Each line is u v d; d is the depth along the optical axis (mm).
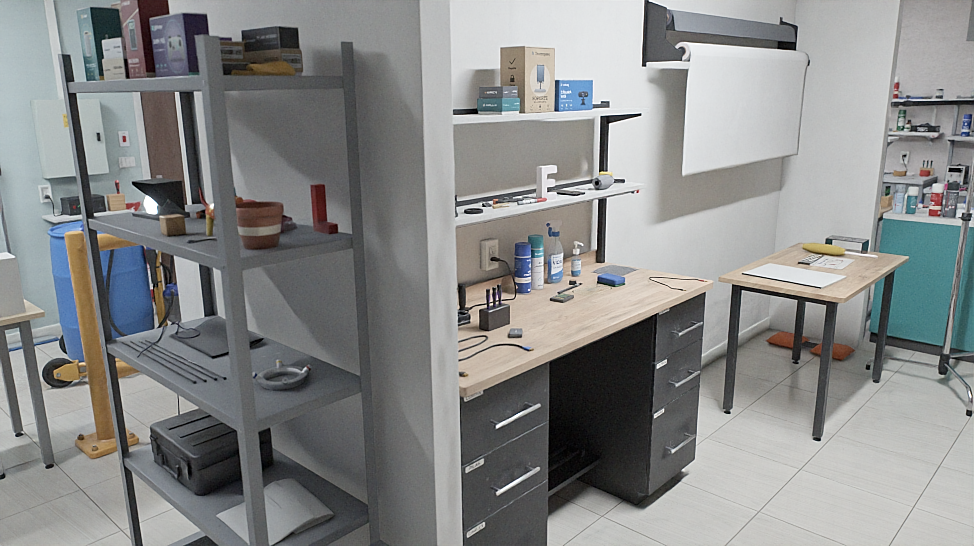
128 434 3564
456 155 2622
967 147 6597
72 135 2122
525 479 2273
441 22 1682
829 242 4194
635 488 2961
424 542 2006
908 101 3655
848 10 4423
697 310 2980
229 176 1572
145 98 5388
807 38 4614
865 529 2807
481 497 2123
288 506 2038
